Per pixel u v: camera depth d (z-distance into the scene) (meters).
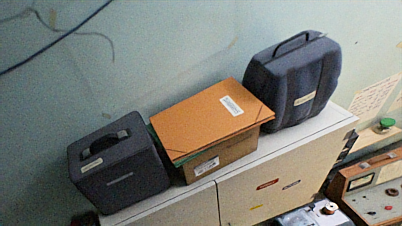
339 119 0.742
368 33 0.859
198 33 0.718
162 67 0.774
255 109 0.699
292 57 0.654
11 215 1.185
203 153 0.740
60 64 0.694
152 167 0.763
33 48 0.646
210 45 0.756
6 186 1.023
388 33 0.879
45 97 0.759
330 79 0.663
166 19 0.668
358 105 1.158
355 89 1.068
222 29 0.726
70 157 0.822
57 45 0.654
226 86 0.798
